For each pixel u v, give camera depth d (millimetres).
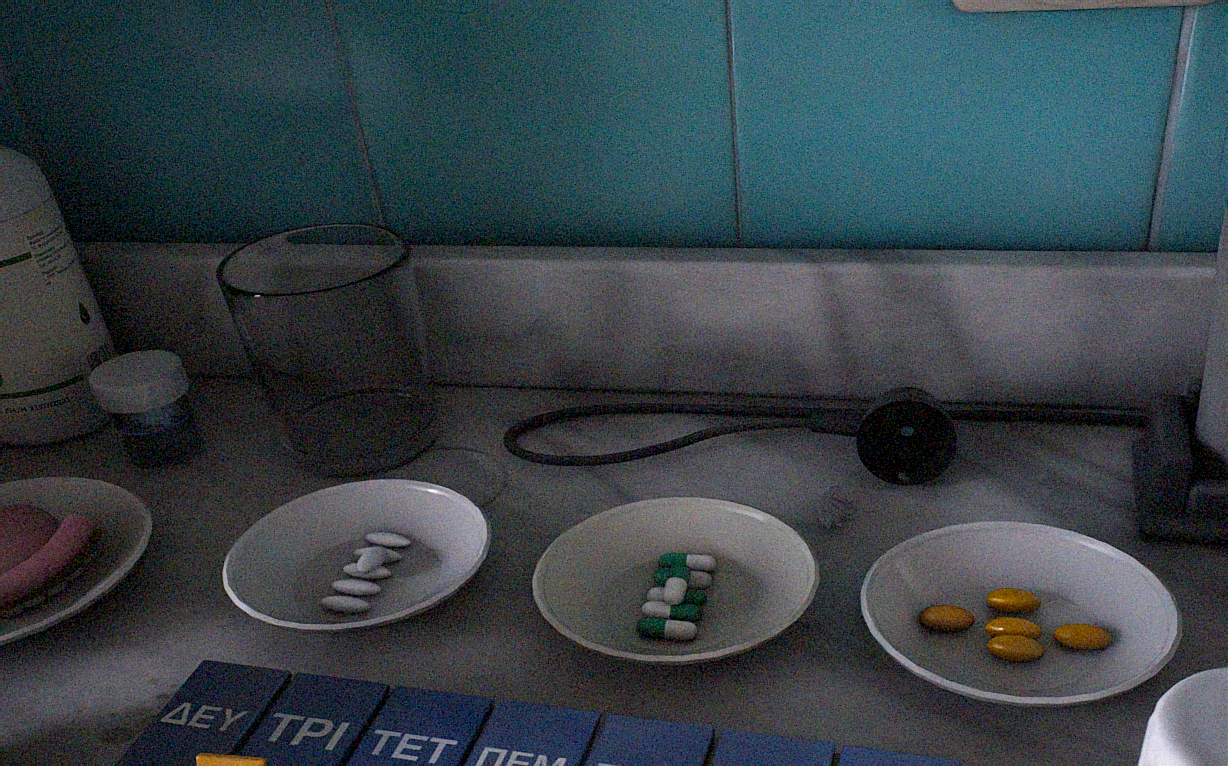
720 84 486
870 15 458
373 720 371
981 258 482
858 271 487
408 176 540
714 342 520
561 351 539
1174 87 452
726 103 490
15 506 461
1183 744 184
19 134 569
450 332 545
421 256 530
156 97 543
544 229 541
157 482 515
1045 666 375
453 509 454
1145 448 455
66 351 530
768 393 530
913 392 470
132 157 564
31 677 416
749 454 496
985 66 461
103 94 548
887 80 471
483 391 558
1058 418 495
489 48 497
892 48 464
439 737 340
